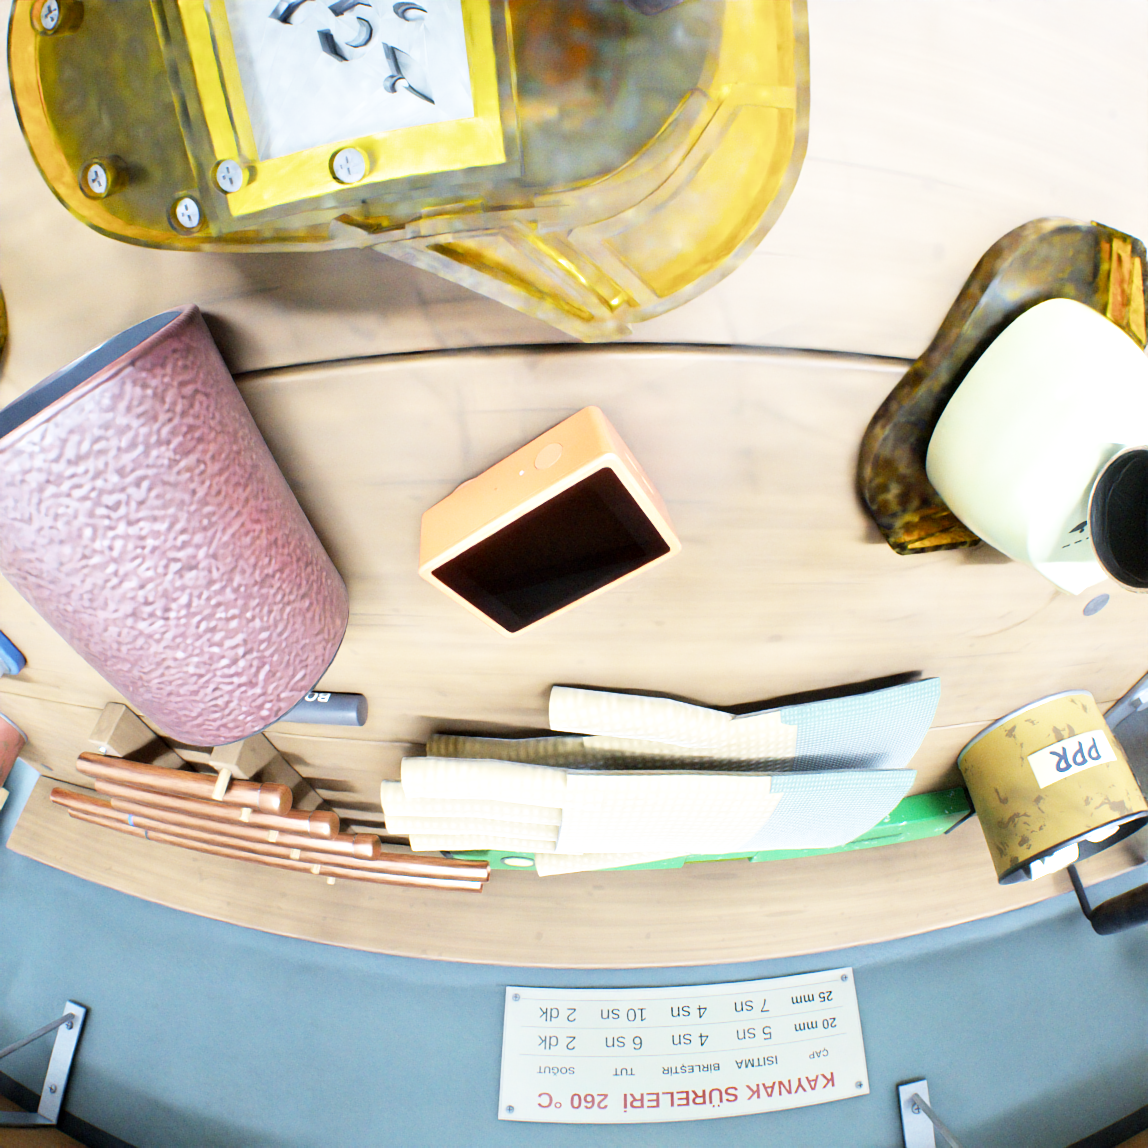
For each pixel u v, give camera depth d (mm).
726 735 225
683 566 179
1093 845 229
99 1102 239
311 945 363
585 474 121
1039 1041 249
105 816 334
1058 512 99
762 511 161
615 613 196
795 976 330
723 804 218
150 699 113
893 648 208
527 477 130
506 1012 328
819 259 108
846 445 143
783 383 131
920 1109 235
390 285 117
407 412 142
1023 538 107
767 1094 269
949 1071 255
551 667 221
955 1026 278
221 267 111
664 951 339
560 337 127
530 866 362
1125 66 58
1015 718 248
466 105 61
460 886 342
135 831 358
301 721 236
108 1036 281
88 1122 224
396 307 121
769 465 150
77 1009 286
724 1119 263
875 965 327
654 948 341
